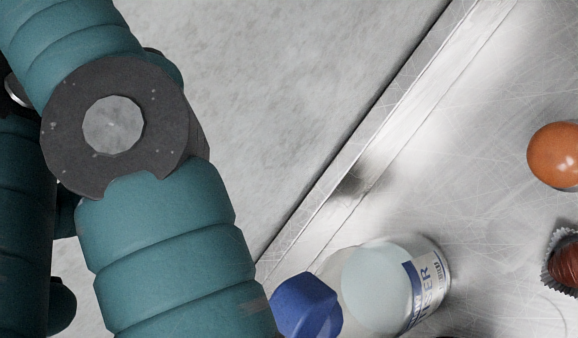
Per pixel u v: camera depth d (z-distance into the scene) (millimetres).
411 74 464
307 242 542
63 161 64
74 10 70
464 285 518
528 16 496
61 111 65
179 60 285
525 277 492
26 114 81
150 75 66
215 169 71
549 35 487
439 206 531
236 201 430
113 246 62
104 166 64
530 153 424
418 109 509
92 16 70
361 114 483
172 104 65
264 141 399
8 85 81
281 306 338
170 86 66
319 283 357
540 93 489
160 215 62
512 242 498
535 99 491
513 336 496
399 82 469
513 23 502
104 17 71
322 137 460
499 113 506
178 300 60
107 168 64
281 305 338
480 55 515
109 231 62
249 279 66
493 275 506
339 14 357
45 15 69
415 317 448
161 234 62
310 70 378
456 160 524
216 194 67
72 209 134
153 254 61
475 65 518
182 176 65
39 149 78
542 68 489
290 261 544
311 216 508
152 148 64
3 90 80
